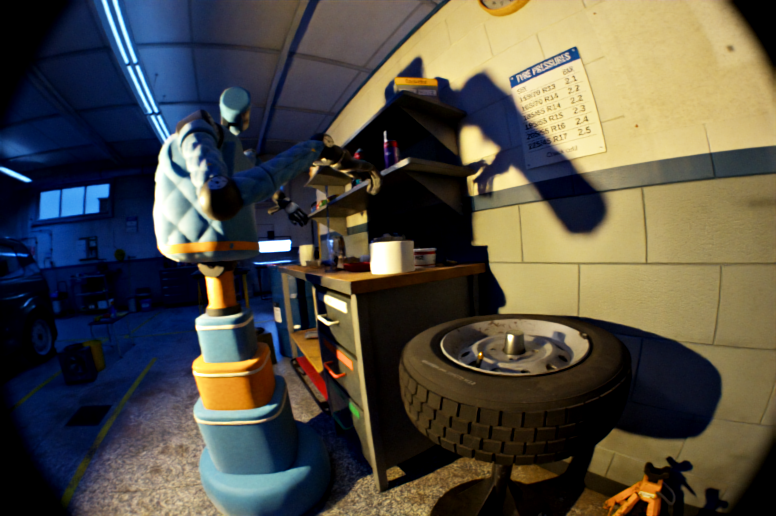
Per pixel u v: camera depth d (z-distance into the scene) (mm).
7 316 746
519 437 316
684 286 457
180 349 2279
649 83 449
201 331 718
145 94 2090
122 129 3090
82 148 2966
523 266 916
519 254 928
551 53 680
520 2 683
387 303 846
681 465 368
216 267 751
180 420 1117
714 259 382
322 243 2910
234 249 692
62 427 617
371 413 787
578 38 582
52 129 1948
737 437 246
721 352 350
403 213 1540
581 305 732
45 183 2675
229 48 2277
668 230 491
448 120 1100
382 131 1194
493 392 365
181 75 2487
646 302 552
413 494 783
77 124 2091
